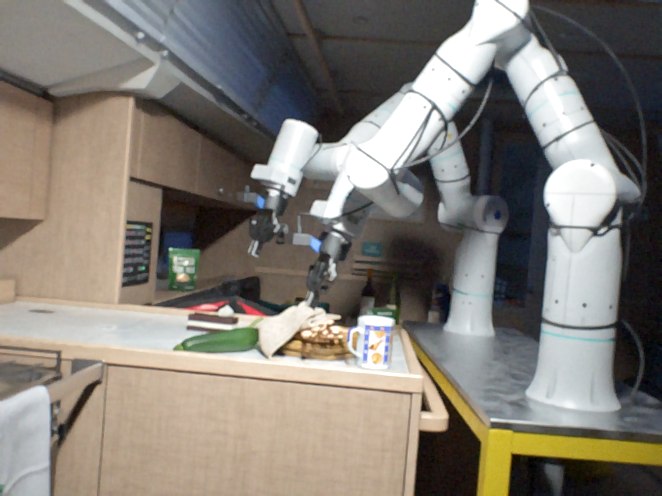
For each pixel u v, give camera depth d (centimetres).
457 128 396.9
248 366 119.0
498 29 117.9
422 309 400.1
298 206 404.2
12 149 163.9
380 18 230.2
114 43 157.5
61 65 164.5
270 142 328.5
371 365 128.6
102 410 121.3
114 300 182.9
